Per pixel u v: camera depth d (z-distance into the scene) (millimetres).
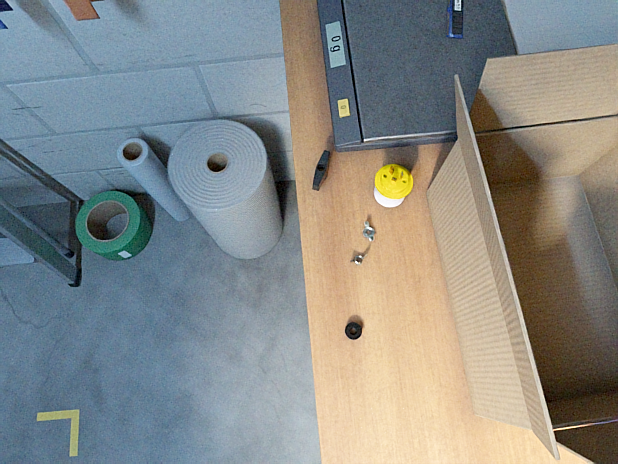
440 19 707
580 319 602
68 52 921
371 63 686
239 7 853
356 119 659
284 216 1598
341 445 569
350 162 686
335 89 682
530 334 598
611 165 592
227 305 1509
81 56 937
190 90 1080
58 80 999
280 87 1103
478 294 508
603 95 477
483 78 438
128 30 880
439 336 606
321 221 659
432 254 640
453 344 602
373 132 650
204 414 1409
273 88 1105
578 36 739
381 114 659
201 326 1491
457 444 565
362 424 575
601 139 556
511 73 436
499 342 467
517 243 636
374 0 722
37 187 1496
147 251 1573
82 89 1037
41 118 1131
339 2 724
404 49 692
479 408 552
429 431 571
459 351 599
